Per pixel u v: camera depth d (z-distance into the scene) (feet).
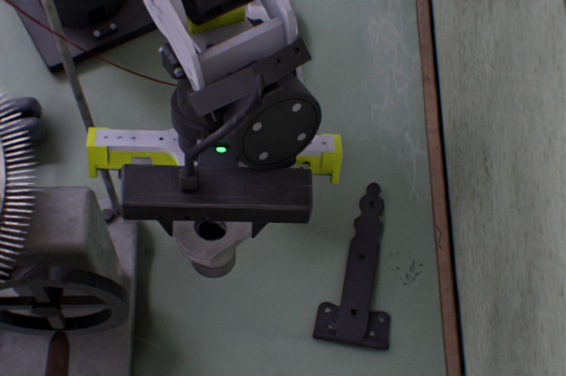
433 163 3.593
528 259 2.433
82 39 3.771
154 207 2.254
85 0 3.654
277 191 2.280
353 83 3.739
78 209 2.799
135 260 3.375
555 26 2.177
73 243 2.757
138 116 3.689
